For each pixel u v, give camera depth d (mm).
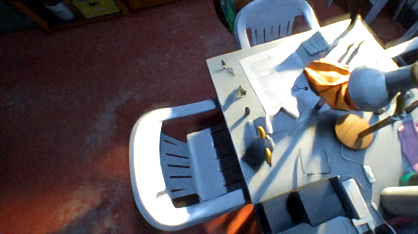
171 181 807
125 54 1890
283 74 909
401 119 545
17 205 1314
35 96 1687
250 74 910
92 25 2067
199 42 1953
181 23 2074
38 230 1250
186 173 951
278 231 538
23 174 1402
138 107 1635
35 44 1953
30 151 1476
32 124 1572
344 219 650
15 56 1886
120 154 1462
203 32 2014
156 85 1731
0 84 1744
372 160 734
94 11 1969
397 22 2063
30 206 1311
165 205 690
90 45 1943
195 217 697
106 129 1550
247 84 887
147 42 1957
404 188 595
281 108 811
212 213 718
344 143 739
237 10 2159
